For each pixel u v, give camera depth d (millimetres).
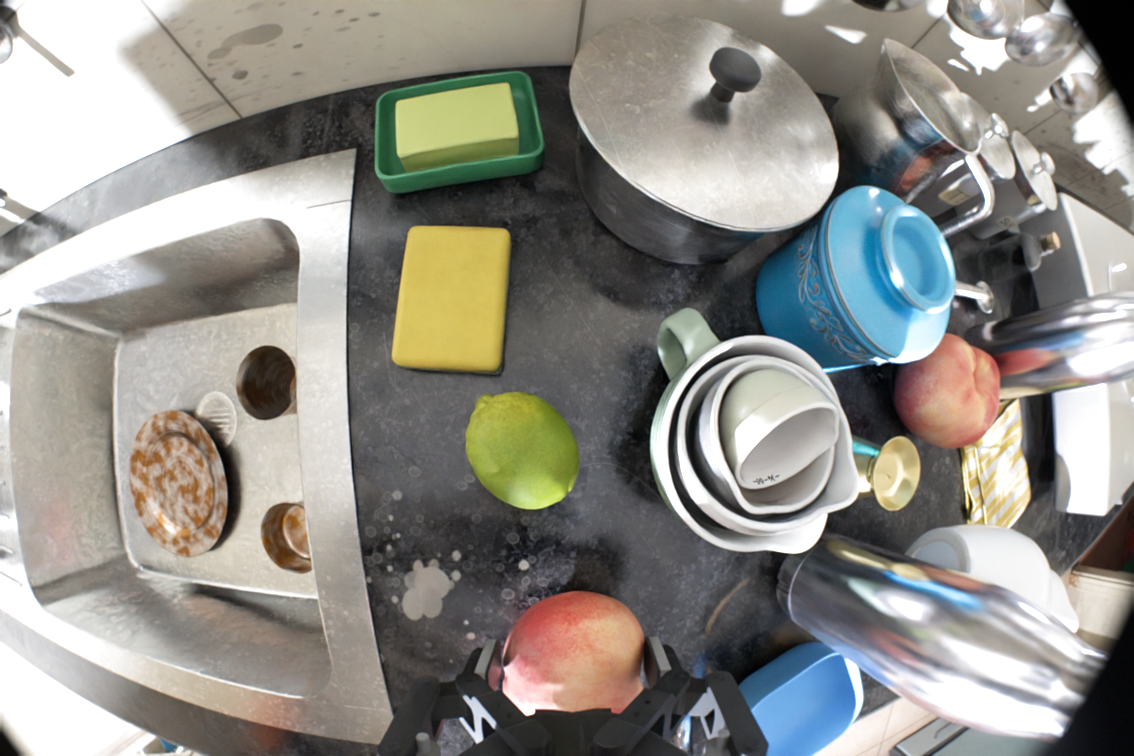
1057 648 53
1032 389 188
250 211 277
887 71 170
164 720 219
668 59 198
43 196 264
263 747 224
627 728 113
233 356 441
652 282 276
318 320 267
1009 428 261
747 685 220
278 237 307
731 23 240
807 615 200
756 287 274
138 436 410
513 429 209
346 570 246
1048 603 109
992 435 257
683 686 143
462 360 242
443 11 230
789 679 199
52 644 218
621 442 263
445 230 252
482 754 109
